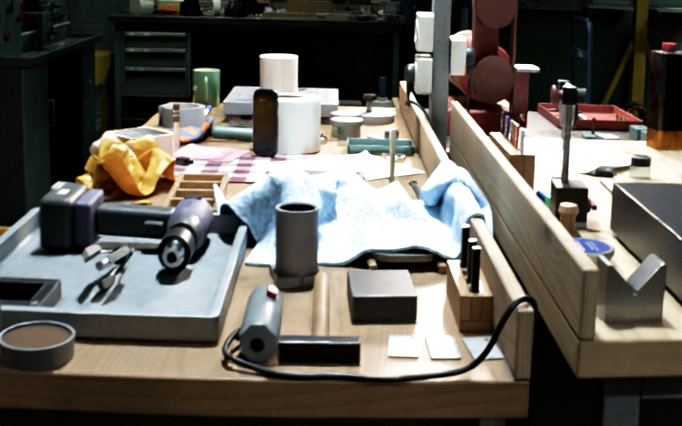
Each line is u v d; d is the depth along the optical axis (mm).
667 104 2112
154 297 1208
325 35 7528
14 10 4633
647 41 7753
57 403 985
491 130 2459
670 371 1038
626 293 1072
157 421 1038
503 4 2319
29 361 975
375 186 1882
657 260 1088
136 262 1341
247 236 1457
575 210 1360
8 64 4466
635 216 1318
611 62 7753
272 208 1452
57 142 5650
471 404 1023
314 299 1191
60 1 7127
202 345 1078
